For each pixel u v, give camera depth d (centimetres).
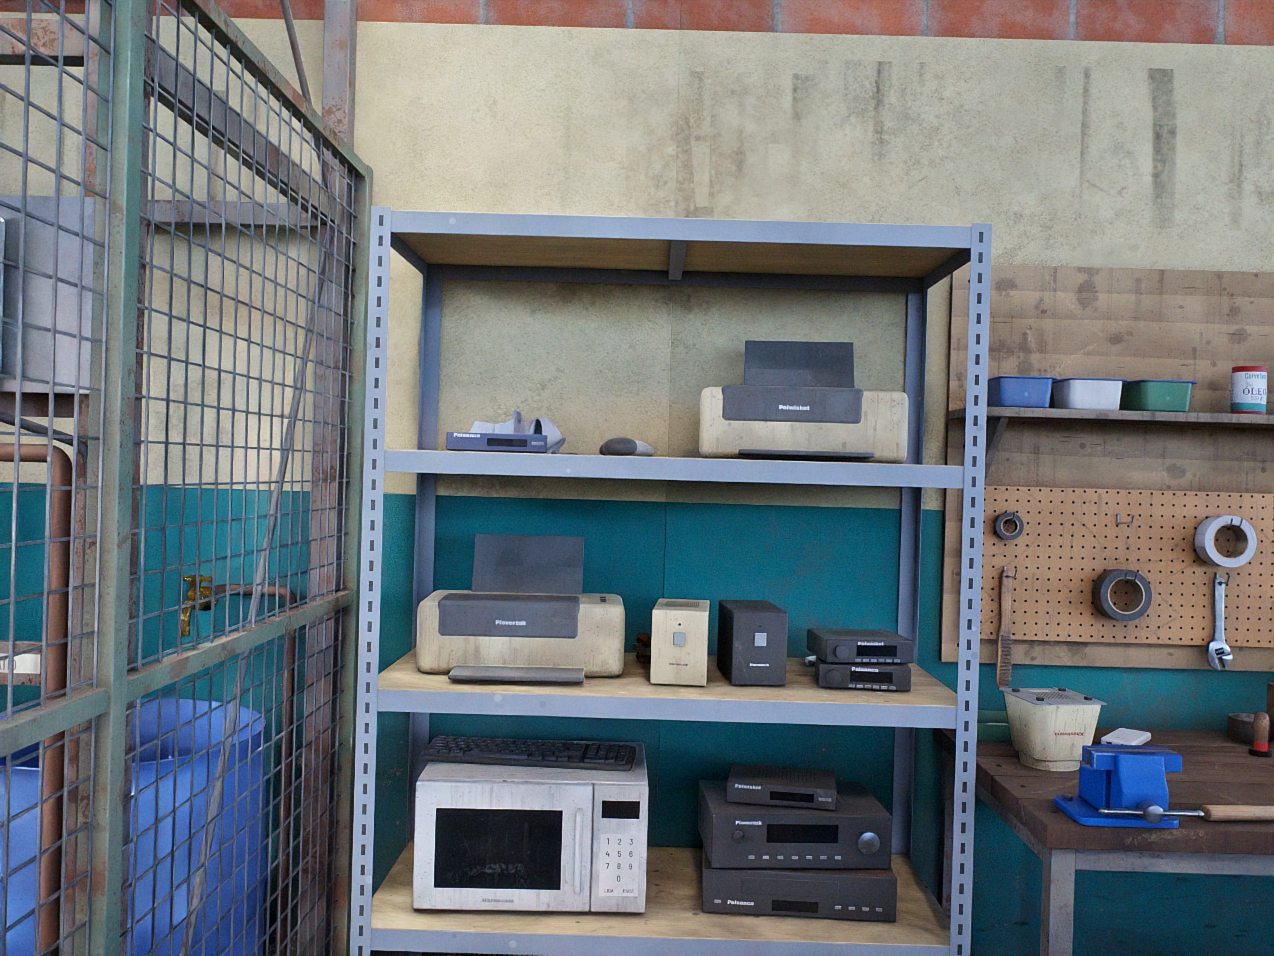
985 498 249.0
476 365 254.2
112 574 135.7
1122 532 248.8
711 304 253.8
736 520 253.8
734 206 253.7
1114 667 253.4
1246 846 178.6
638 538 254.0
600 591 254.0
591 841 213.6
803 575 253.7
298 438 254.5
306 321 213.0
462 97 254.0
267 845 254.7
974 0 254.7
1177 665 251.1
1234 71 252.9
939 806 253.7
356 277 248.2
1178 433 250.9
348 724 248.5
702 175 253.7
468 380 254.2
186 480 254.7
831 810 219.1
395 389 254.3
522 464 203.9
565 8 255.3
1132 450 251.0
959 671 203.2
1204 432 250.9
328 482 231.0
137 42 137.4
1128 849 178.7
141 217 148.2
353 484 248.3
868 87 253.5
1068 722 210.5
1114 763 176.3
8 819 117.4
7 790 117.2
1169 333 250.9
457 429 254.2
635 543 254.0
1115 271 250.9
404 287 254.2
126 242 136.0
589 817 211.1
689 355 253.9
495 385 254.2
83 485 144.4
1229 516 243.1
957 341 251.2
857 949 203.7
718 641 233.6
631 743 244.2
